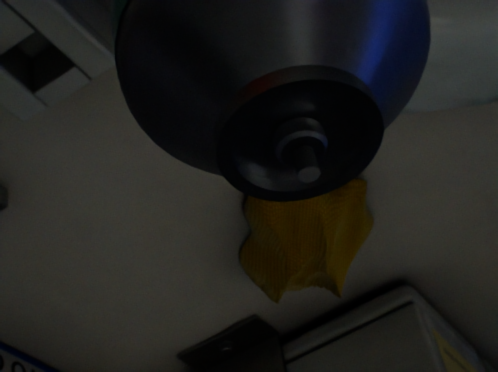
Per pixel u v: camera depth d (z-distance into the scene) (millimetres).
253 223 459
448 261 534
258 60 157
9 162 415
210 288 514
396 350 507
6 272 473
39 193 433
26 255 466
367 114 163
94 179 432
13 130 401
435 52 366
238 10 157
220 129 161
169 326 536
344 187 458
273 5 157
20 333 516
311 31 157
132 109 181
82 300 503
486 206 500
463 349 565
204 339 553
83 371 557
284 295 532
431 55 367
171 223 466
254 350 560
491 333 607
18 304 496
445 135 451
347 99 159
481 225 513
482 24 364
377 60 165
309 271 470
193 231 474
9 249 460
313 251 456
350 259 478
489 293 568
